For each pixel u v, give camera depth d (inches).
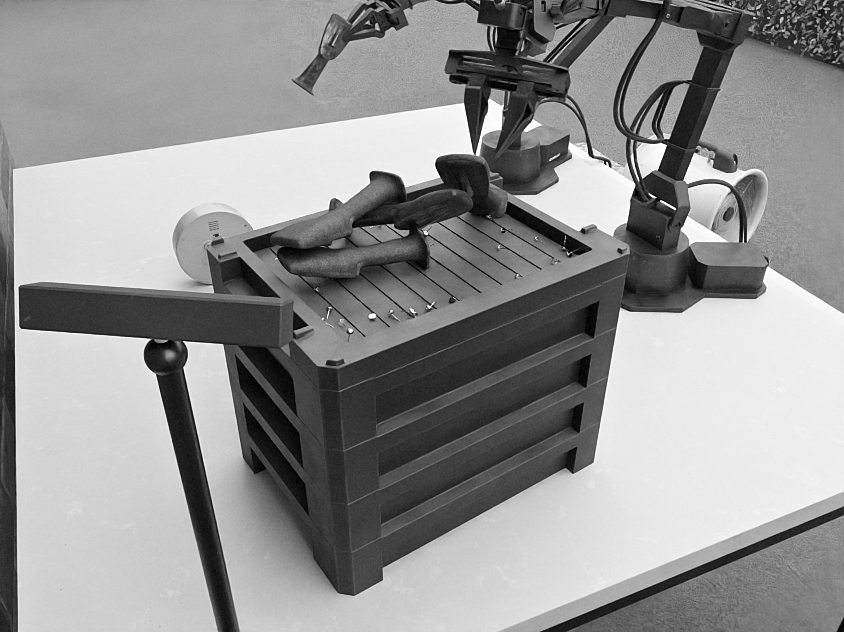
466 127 77.02
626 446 39.51
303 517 32.94
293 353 27.17
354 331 28.33
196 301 18.70
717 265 50.37
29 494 36.76
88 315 19.05
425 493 32.51
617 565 33.43
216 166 68.93
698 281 51.37
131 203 62.73
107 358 45.58
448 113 80.36
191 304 18.72
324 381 25.92
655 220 49.44
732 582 69.76
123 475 37.79
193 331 18.82
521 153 63.77
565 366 34.06
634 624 66.23
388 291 30.60
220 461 38.59
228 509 36.01
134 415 41.43
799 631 65.69
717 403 42.30
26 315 19.23
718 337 47.42
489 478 34.01
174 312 18.80
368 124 77.68
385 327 28.54
